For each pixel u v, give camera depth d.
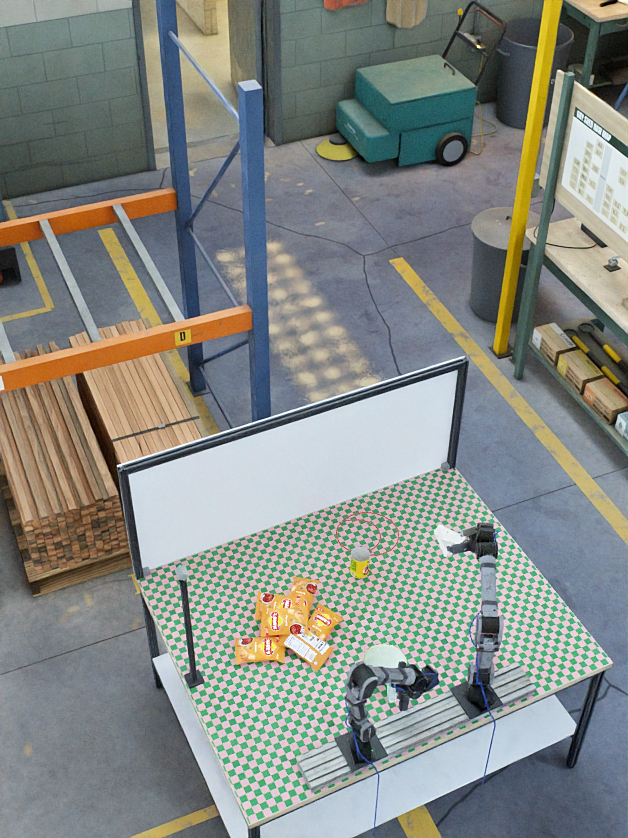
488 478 5.768
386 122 7.846
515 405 6.201
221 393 6.255
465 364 4.393
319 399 6.223
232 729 3.811
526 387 6.320
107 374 5.561
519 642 4.096
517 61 8.294
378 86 7.885
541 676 3.985
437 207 7.774
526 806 4.394
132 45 7.467
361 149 7.986
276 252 7.328
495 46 7.802
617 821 4.350
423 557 4.400
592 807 4.394
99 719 4.671
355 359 6.495
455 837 4.294
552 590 4.281
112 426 5.267
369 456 4.518
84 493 4.964
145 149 7.997
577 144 5.263
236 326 4.693
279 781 3.666
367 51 8.236
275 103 8.182
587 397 5.889
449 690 3.937
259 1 7.877
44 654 4.915
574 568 5.317
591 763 4.539
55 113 7.548
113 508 5.021
